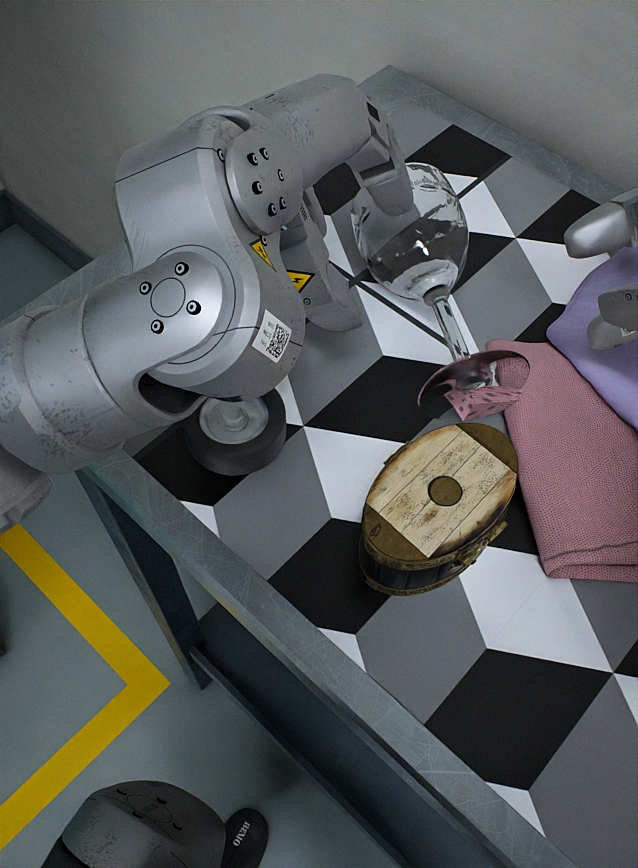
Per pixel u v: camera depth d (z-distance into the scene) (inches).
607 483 17.73
